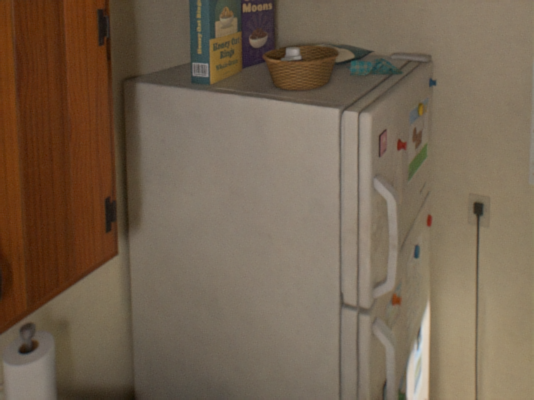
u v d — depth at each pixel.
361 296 1.100
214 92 1.253
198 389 1.353
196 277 1.326
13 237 0.797
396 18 1.831
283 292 1.197
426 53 1.789
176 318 1.372
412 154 1.427
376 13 1.866
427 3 1.774
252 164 1.212
